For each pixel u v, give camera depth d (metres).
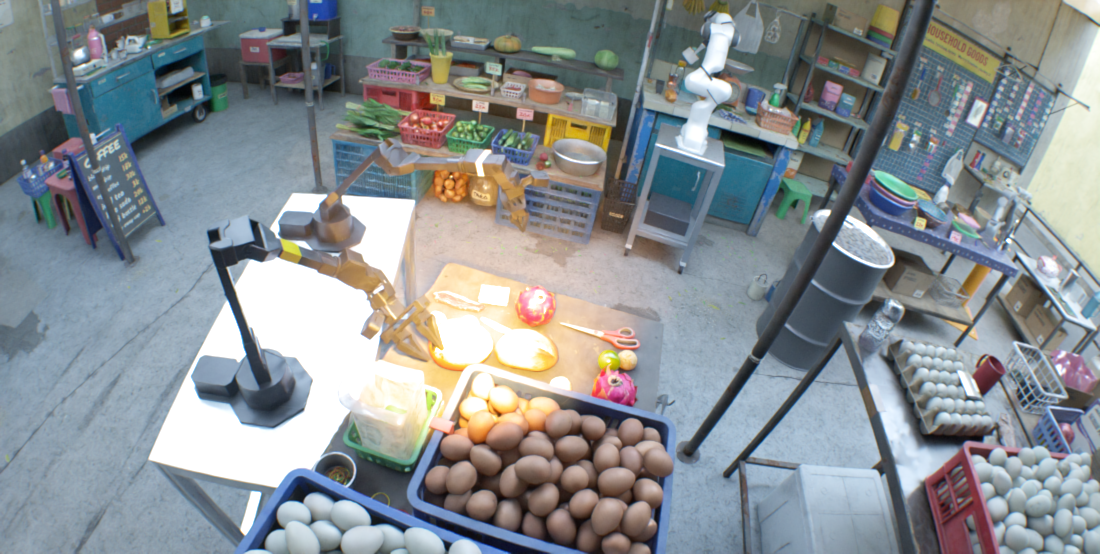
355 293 1.292
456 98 4.361
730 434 1.880
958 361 0.993
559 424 0.717
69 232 2.359
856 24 2.833
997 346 2.524
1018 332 2.702
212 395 0.947
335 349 1.127
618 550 0.580
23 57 2.574
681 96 3.022
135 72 2.803
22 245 2.178
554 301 1.173
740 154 2.912
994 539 0.484
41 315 1.801
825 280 1.927
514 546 0.638
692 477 1.705
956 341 2.473
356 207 1.628
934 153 3.387
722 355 2.257
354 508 0.587
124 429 1.484
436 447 0.706
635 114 3.402
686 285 2.677
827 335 2.043
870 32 2.893
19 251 2.129
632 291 2.579
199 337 1.936
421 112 3.160
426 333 0.960
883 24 2.765
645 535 0.619
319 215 1.427
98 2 3.203
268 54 3.984
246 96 4.293
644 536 0.619
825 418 1.968
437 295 1.239
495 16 3.809
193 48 3.340
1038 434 0.805
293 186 3.044
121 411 1.542
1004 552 0.462
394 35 3.101
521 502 0.672
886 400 0.941
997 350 2.485
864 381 1.002
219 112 3.997
